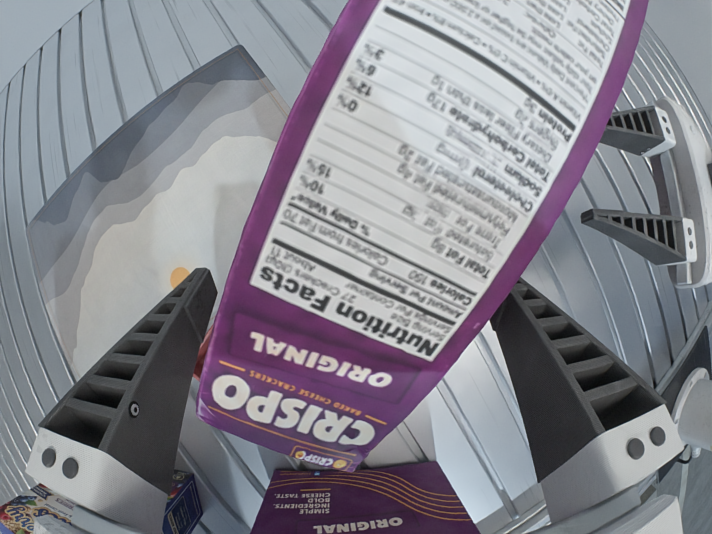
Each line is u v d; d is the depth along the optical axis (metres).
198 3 0.313
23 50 0.274
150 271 0.283
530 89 0.052
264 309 0.076
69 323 0.275
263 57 0.306
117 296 0.280
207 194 0.290
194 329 0.085
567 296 0.296
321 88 0.056
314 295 0.074
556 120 0.054
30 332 0.275
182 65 0.304
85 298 0.278
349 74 0.054
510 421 0.284
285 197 0.065
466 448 0.281
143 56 0.306
